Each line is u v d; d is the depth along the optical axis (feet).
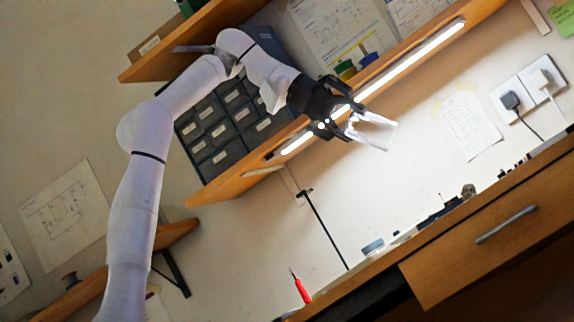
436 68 9.747
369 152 10.013
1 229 11.879
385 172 9.940
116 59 11.267
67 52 11.544
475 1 8.895
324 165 10.208
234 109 9.950
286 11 10.417
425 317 9.743
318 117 8.751
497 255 7.535
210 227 10.733
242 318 10.555
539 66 9.313
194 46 10.423
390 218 9.909
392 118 9.921
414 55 9.139
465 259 7.635
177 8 10.955
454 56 9.677
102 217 11.294
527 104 9.351
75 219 11.444
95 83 11.377
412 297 9.801
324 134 8.778
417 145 9.810
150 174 7.956
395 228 9.886
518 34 9.429
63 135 11.544
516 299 9.387
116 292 7.477
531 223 7.437
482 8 9.198
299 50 10.348
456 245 7.665
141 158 7.983
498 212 7.539
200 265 10.774
